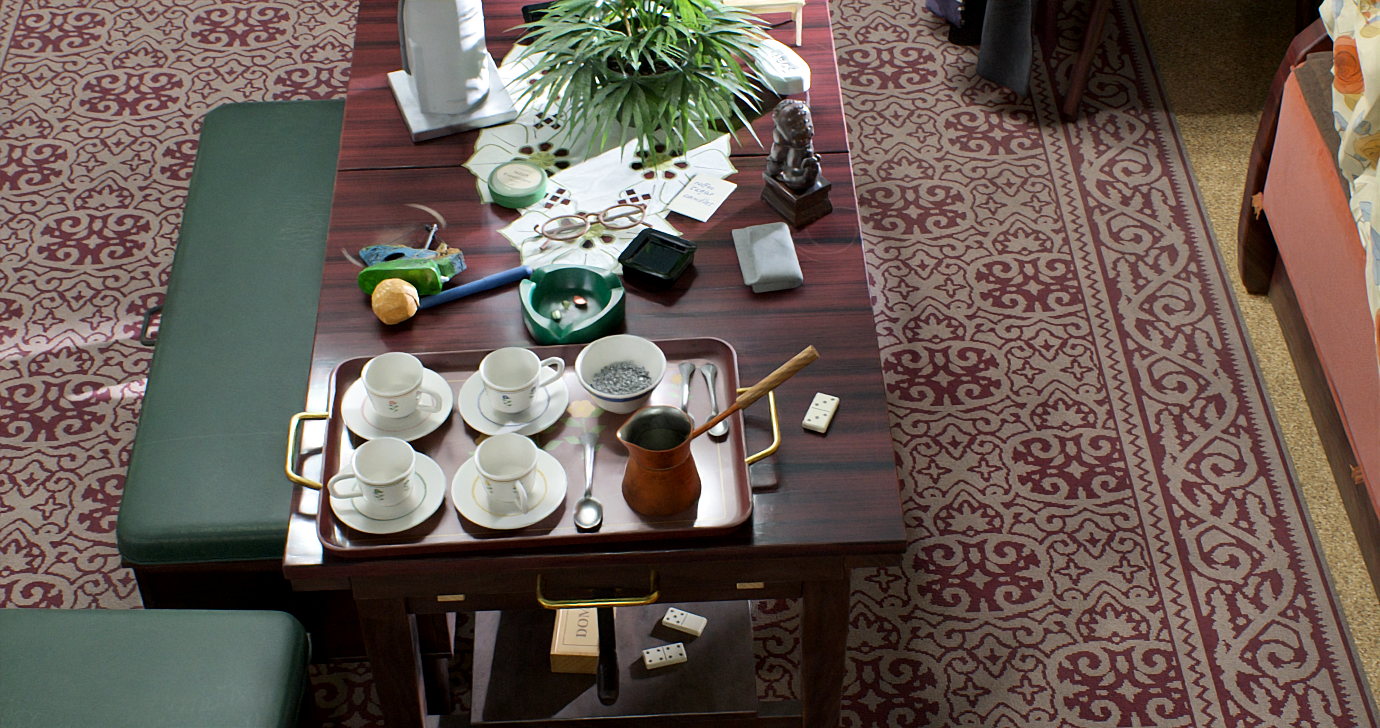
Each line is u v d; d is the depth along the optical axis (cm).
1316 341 279.4
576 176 244.4
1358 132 247.3
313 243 263.6
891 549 203.7
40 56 366.0
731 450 211.5
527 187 240.1
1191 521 284.0
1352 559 279.6
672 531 201.7
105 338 313.7
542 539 201.2
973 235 327.8
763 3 258.1
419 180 244.5
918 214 331.7
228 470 235.6
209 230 266.4
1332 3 253.7
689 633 249.7
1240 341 309.4
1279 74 293.1
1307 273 282.1
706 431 203.6
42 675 215.2
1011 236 327.5
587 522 204.6
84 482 292.5
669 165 245.7
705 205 240.0
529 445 205.1
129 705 212.1
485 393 216.8
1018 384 303.6
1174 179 337.0
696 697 242.8
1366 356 259.7
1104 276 320.3
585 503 206.2
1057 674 265.7
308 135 279.8
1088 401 300.9
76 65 364.0
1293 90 285.0
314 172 273.9
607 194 241.9
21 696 213.3
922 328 312.5
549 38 239.9
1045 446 294.6
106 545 284.0
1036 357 307.6
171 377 247.2
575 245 235.5
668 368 220.3
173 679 214.4
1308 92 275.6
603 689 221.9
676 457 201.1
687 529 201.6
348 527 204.8
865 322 225.6
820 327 225.2
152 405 244.1
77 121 352.5
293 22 372.6
